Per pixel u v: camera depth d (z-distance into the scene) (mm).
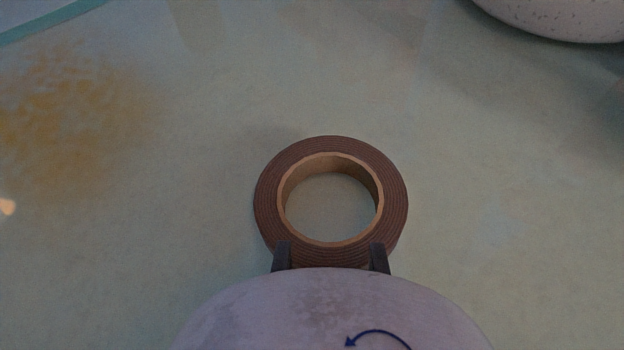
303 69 206
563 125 174
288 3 241
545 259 140
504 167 164
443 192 159
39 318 139
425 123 180
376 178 140
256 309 67
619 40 187
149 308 139
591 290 133
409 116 183
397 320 63
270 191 139
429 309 68
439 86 193
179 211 161
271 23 230
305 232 152
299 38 221
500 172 162
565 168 162
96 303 141
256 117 188
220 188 166
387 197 135
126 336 134
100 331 135
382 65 204
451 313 71
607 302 131
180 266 147
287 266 99
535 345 125
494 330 128
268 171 144
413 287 74
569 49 203
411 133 177
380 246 104
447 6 230
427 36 215
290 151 149
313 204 159
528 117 178
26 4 259
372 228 129
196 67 212
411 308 67
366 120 183
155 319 136
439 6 230
